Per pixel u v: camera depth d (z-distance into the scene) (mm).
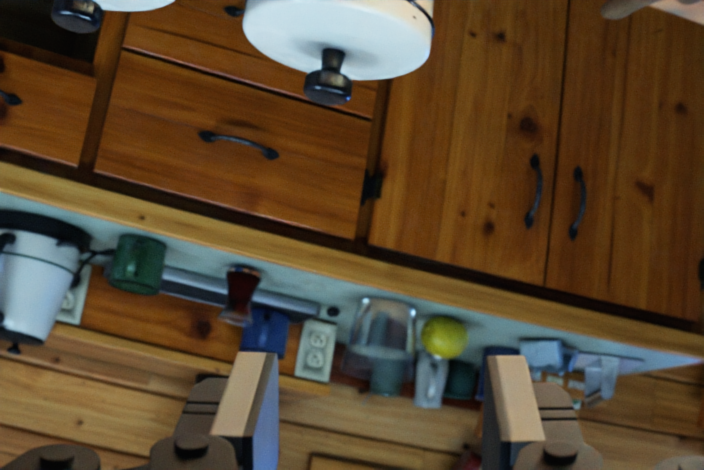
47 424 2323
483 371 2321
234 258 2010
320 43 737
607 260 2195
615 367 2247
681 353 2160
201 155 2023
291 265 1989
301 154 2079
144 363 2319
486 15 2298
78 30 707
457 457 2560
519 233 2157
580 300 2172
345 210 2068
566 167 2237
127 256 1965
